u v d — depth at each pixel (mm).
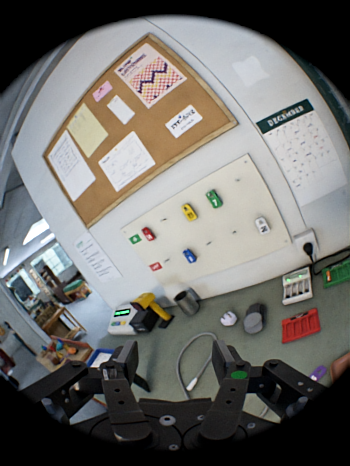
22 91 724
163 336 798
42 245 7692
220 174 608
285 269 679
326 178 475
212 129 549
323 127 403
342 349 268
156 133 618
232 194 624
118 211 845
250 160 550
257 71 402
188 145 602
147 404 59
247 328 548
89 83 597
